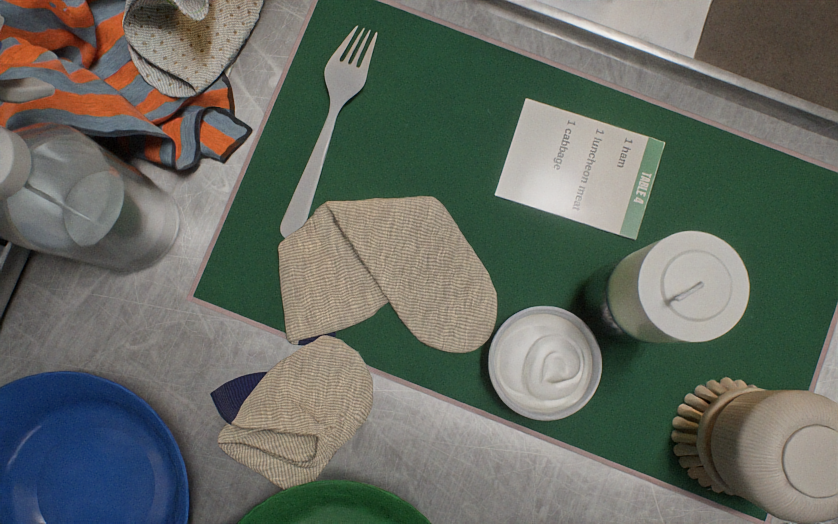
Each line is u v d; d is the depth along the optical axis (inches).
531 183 20.71
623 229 20.58
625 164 20.77
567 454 20.15
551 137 20.84
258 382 20.12
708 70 20.65
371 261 20.21
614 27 25.49
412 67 21.16
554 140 20.83
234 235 20.65
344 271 20.33
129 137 20.28
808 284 20.53
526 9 20.96
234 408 19.72
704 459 18.31
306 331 19.95
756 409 16.19
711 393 19.60
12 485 19.31
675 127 20.99
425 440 20.18
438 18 21.31
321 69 21.15
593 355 19.31
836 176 20.85
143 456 19.68
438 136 20.95
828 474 15.34
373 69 21.15
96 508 19.54
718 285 14.65
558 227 20.69
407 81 21.11
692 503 20.02
